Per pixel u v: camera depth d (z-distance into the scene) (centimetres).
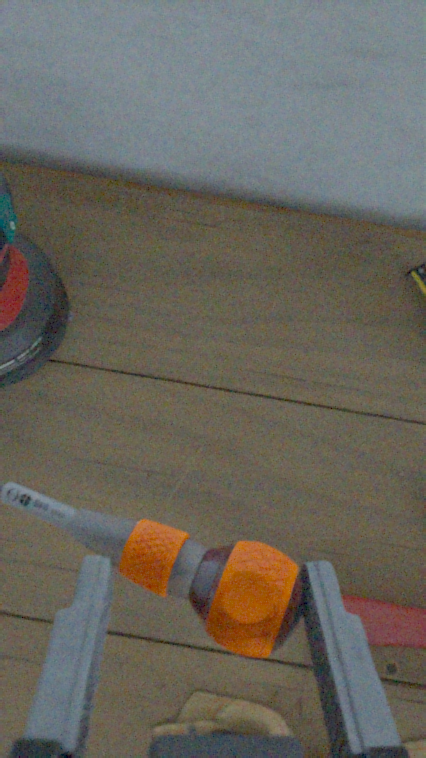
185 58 37.7
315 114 40.4
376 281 44.7
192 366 41.4
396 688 34.8
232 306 43.3
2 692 33.6
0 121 46.3
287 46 35.5
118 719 33.4
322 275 44.6
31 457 38.5
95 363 41.2
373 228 50.3
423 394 41.6
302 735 33.6
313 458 39.5
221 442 39.6
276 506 38.2
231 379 41.2
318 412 40.7
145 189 50.5
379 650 35.5
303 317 43.3
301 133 42.3
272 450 39.6
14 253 37.3
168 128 44.1
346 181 46.4
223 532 37.5
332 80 37.4
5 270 34.7
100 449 39.0
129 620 35.3
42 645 34.6
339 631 17.5
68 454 38.7
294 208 50.9
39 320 37.7
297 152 44.3
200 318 42.8
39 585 35.8
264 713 32.7
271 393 41.0
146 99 41.6
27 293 37.5
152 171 49.2
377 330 43.2
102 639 18.4
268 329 42.8
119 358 41.4
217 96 40.4
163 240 45.0
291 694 34.4
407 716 34.2
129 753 32.9
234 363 41.7
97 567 19.4
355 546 37.6
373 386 41.6
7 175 46.3
